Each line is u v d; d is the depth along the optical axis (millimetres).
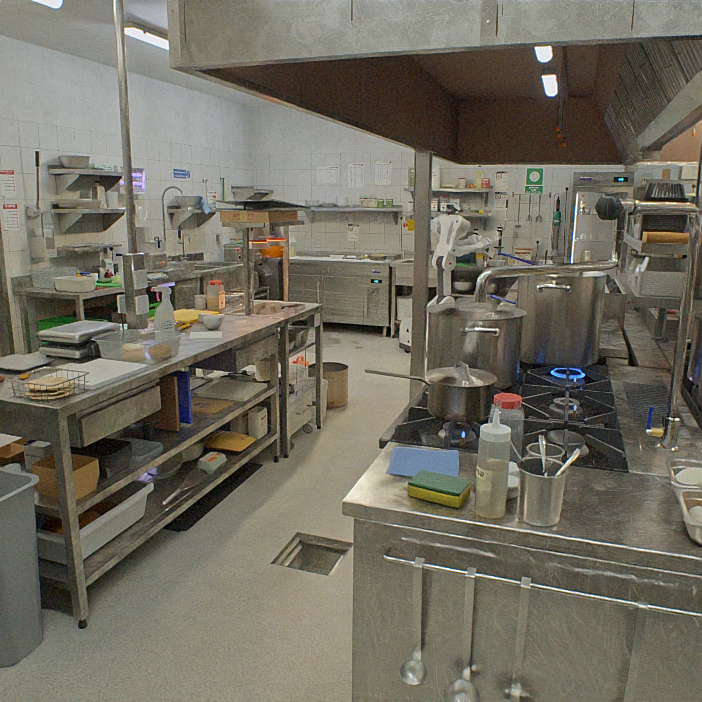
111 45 4876
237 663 2171
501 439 1331
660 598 1259
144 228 5778
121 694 2017
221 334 3259
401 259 7756
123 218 6004
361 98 3299
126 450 2529
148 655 2200
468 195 7487
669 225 2489
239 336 3225
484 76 4763
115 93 5734
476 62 4294
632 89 3380
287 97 2368
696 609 1239
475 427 1857
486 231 7509
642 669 1304
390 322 7578
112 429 2347
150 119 6246
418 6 1503
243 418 3762
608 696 1342
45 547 2394
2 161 4649
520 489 1361
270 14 1627
